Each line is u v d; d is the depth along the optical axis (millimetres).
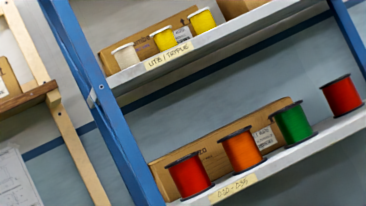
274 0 2092
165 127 2481
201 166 2116
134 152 1999
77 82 2400
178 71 2504
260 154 2134
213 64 2522
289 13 2398
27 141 2416
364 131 2573
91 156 2439
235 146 2111
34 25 2452
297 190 2522
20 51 2438
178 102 2494
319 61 2574
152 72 2114
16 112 2347
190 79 2507
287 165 2054
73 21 2008
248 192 2499
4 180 2393
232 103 2519
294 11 2417
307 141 2120
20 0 2453
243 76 2532
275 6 2091
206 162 2266
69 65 2401
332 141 2078
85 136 2442
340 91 2351
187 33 2285
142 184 1994
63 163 2425
